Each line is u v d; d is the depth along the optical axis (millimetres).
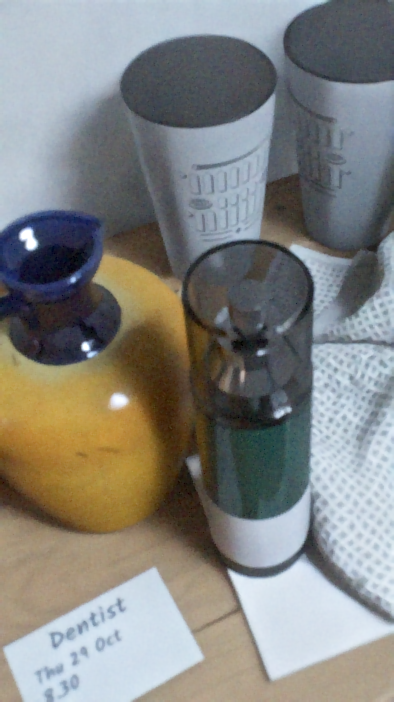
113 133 626
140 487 458
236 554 460
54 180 633
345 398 512
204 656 460
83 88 592
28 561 497
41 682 454
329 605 469
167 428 436
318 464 469
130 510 479
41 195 637
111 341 427
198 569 490
